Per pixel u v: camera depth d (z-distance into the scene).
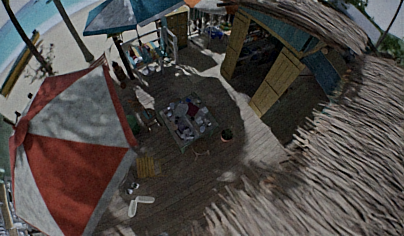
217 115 3.575
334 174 0.731
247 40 3.038
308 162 0.911
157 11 1.952
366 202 0.418
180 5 2.123
